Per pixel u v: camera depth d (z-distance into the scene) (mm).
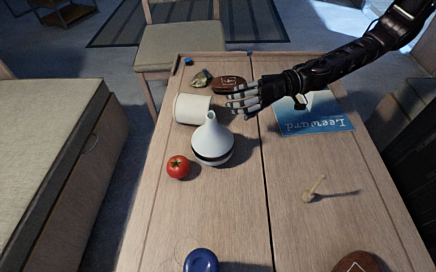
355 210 460
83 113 828
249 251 421
